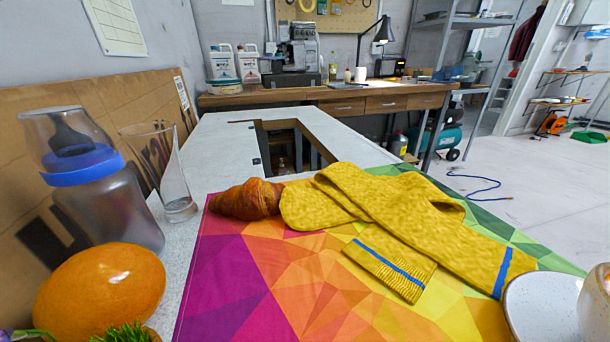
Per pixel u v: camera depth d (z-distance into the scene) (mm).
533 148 2439
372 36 1737
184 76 921
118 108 391
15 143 212
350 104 1271
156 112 549
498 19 1541
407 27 1785
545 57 2381
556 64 2461
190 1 1325
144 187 431
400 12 1713
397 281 223
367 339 183
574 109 2987
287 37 1147
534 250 262
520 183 1781
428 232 275
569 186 1728
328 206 339
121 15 468
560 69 2373
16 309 189
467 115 3838
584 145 2492
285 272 241
